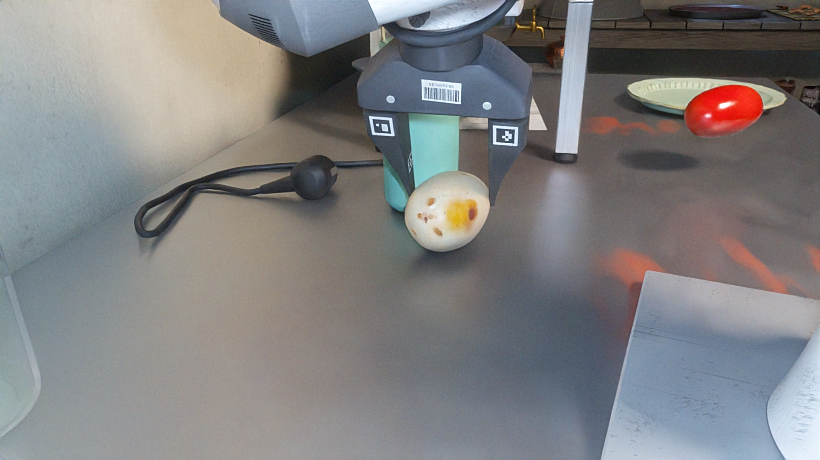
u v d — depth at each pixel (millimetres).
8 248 500
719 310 402
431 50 386
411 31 382
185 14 701
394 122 454
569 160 707
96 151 584
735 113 612
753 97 618
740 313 399
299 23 222
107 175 601
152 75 654
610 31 2706
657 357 358
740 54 3101
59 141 541
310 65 1056
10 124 492
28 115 508
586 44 655
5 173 492
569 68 668
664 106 875
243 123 848
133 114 630
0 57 479
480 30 373
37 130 518
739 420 311
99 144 587
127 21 611
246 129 858
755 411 317
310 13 220
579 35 653
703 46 2650
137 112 635
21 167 505
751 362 353
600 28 2711
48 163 531
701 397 326
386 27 359
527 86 414
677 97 961
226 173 682
